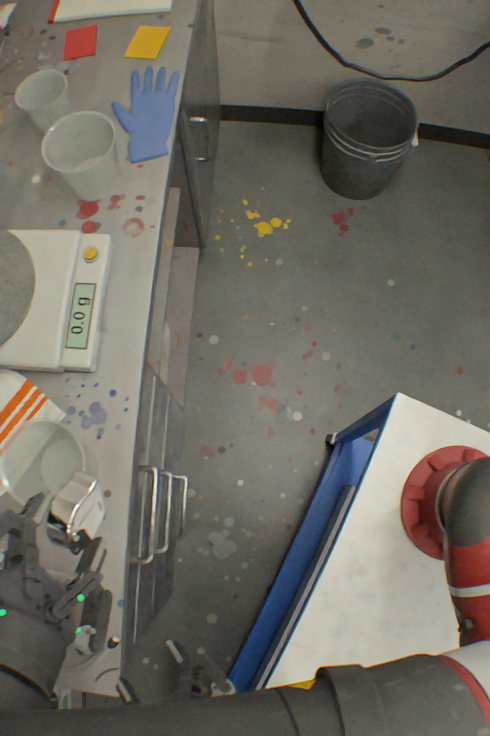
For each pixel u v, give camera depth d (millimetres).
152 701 1543
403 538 910
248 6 1430
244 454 1731
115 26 1029
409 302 1840
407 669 191
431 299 1842
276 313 1835
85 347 815
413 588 888
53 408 835
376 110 1775
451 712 164
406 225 1908
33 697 298
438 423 955
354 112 1807
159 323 1320
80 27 1033
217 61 1625
